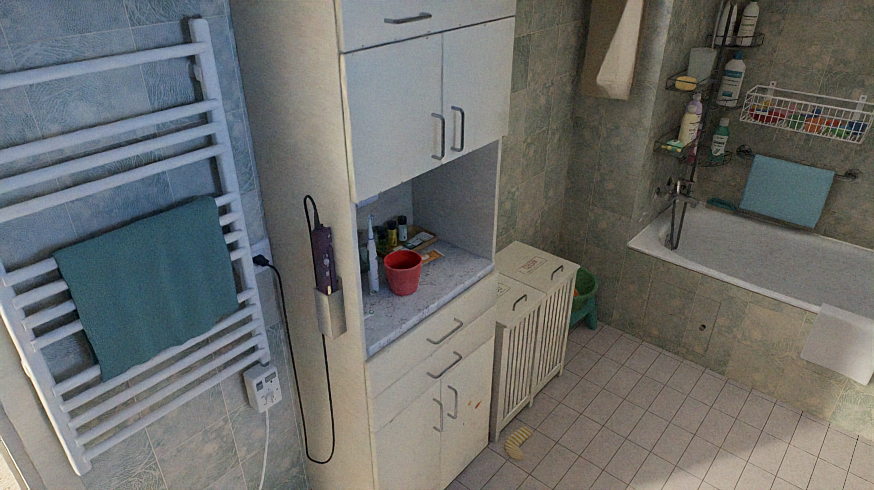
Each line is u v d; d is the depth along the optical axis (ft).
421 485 6.137
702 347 8.652
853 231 8.721
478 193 5.597
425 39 3.950
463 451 6.671
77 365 4.067
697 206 9.950
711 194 9.907
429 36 3.974
